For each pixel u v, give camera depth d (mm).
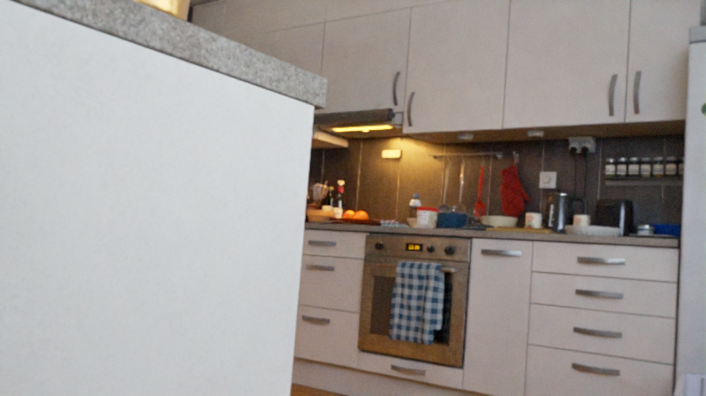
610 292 2866
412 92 3884
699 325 2638
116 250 480
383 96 4003
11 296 421
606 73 3261
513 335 3115
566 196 3352
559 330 2996
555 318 3012
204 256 544
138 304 495
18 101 423
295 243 631
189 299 533
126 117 485
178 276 524
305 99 640
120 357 484
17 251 424
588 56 3321
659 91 3113
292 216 627
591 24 3330
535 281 3083
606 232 2963
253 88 585
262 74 593
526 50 3512
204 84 542
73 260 454
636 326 2815
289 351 627
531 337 3066
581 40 3350
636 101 3141
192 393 537
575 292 2973
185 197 528
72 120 452
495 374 3145
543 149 3754
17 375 425
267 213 601
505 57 3576
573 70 3357
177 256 523
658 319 2769
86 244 461
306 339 3806
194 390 538
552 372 2994
